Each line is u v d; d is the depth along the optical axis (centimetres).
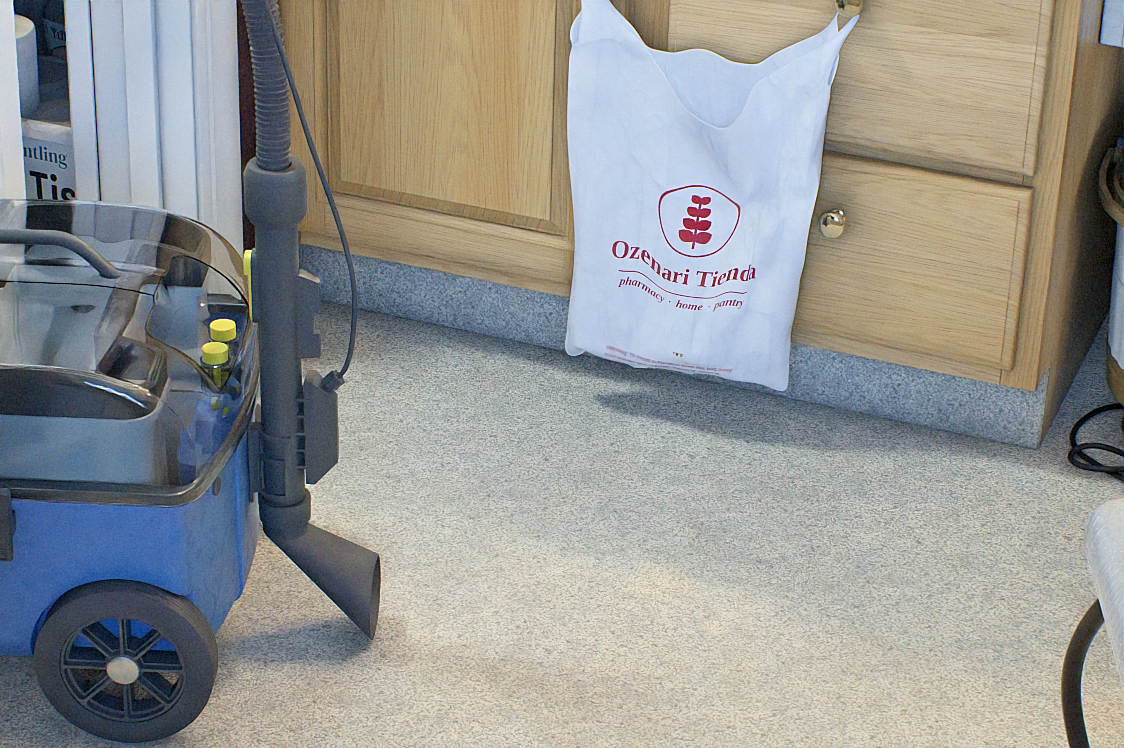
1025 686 268.3
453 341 328.9
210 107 304.5
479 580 282.7
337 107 315.3
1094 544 201.9
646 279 304.0
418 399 316.1
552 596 280.4
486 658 270.2
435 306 331.2
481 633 274.1
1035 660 272.3
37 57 350.1
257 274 254.3
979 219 290.7
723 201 298.6
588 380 321.2
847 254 298.3
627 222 302.1
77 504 245.2
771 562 287.1
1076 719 214.2
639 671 268.9
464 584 281.9
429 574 283.4
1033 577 285.8
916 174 291.7
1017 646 274.4
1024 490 301.5
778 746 258.6
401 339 329.0
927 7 282.7
